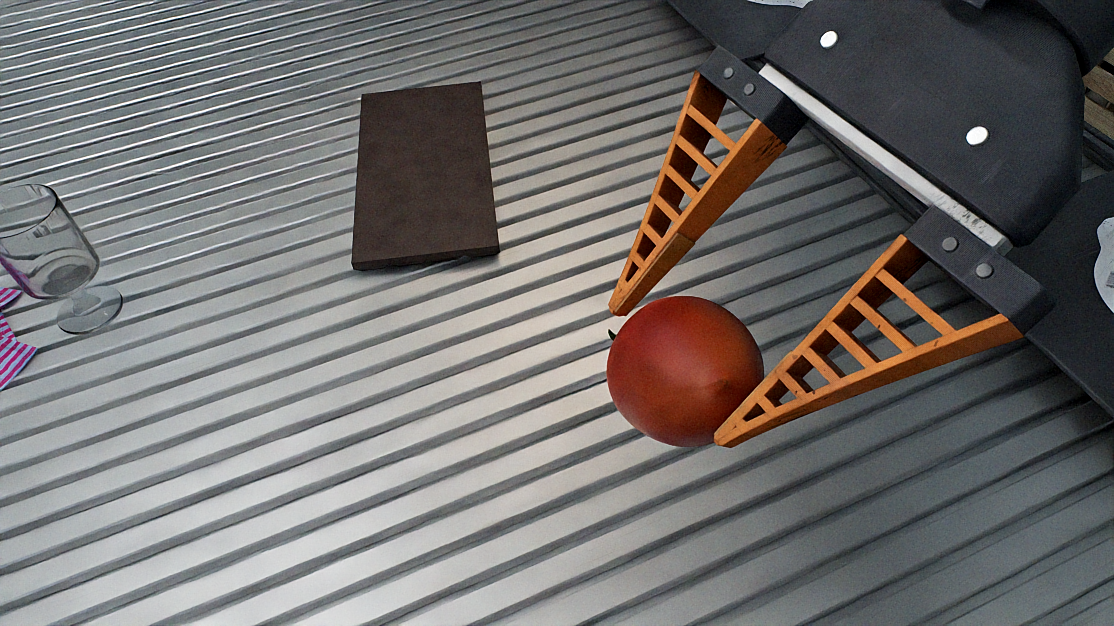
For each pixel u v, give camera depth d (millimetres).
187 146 902
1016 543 562
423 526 602
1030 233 223
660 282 737
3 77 1009
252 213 822
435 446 647
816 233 771
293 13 1091
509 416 663
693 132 304
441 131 870
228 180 858
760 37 951
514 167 853
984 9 231
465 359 688
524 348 709
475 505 599
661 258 297
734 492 597
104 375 693
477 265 761
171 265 787
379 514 596
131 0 1127
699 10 997
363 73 983
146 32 1067
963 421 628
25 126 938
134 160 889
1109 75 2045
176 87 979
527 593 553
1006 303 213
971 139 224
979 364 678
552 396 667
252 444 647
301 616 561
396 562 572
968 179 224
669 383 266
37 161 894
